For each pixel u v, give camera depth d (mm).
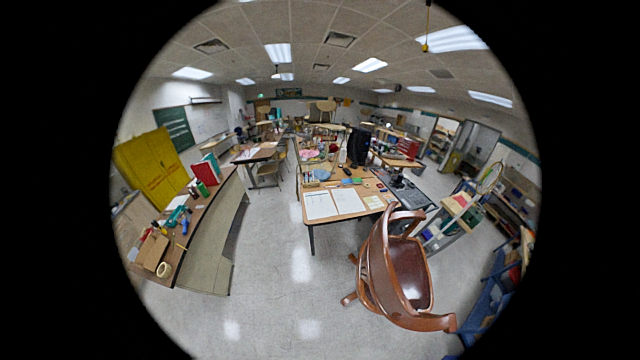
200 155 2359
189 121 1718
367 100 6004
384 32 753
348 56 1767
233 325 472
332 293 875
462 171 3613
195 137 2058
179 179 1398
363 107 6285
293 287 897
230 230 1293
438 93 2266
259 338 450
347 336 543
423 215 626
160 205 914
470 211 591
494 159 1341
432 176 3053
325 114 1604
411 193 1042
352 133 1351
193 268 432
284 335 520
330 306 773
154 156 783
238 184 1369
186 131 1692
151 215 679
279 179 2367
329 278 998
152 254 220
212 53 826
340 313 719
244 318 560
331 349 450
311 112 1491
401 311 199
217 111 2844
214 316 467
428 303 368
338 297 844
